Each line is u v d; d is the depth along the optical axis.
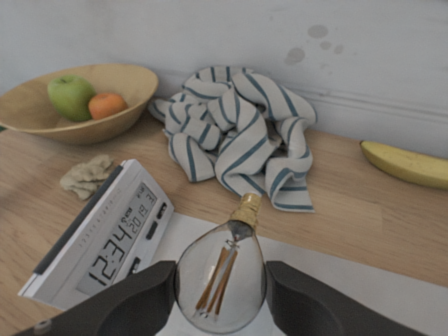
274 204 0.255
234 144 0.266
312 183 0.289
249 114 0.268
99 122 0.286
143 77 0.419
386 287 0.197
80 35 0.449
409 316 0.181
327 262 0.214
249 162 0.272
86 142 0.341
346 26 0.270
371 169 0.307
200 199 0.272
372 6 0.249
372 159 0.302
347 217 0.251
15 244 0.230
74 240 0.148
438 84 0.272
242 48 0.338
